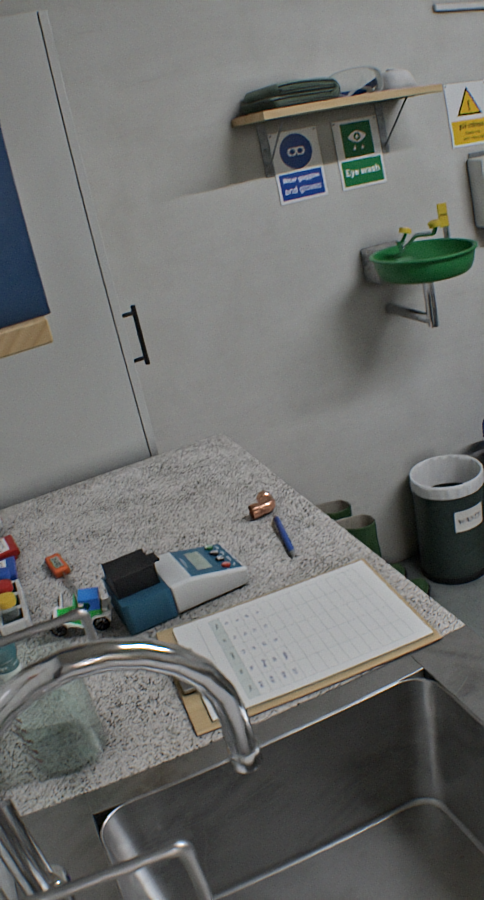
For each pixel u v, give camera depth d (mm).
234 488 1384
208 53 1884
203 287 2077
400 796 889
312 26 1961
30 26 1279
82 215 1428
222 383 2183
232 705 523
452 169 2257
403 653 874
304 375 2274
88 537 1322
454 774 835
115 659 477
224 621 1003
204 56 1883
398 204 2224
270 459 2314
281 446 2316
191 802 774
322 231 2159
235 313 2135
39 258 1422
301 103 1809
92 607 1033
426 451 2531
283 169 2056
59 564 1222
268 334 2191
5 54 1279
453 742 818
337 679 857
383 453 2466
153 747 816
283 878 831
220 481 1424
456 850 814
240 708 529
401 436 2474
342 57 2020
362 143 2119
